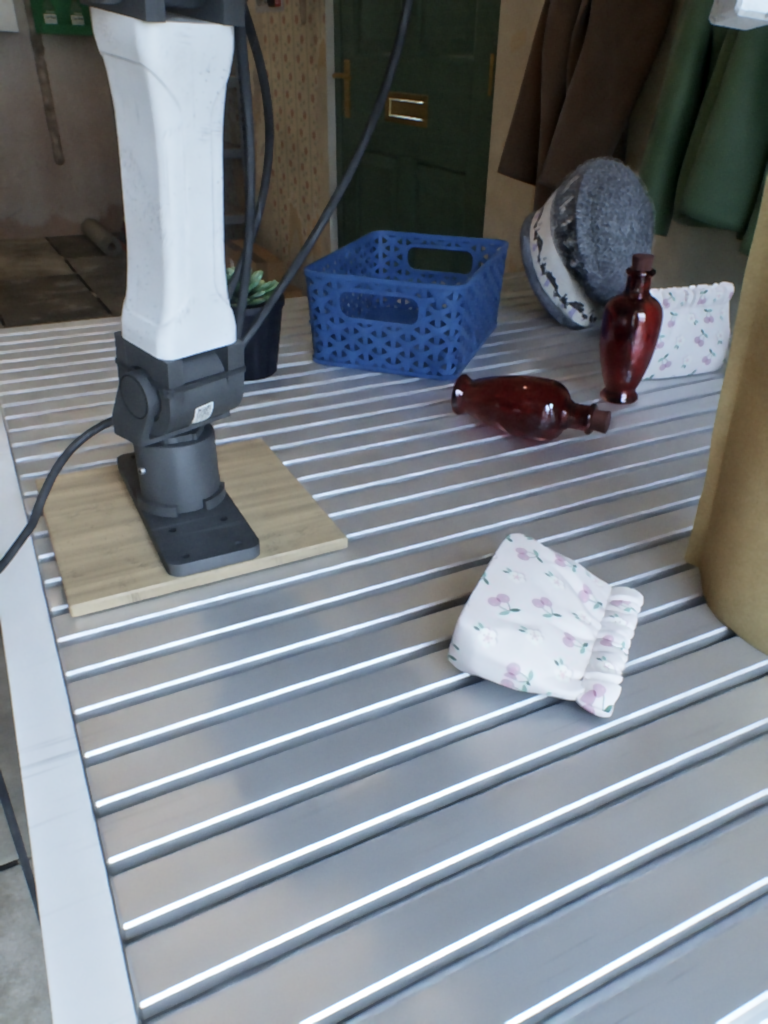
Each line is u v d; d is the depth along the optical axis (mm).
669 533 658
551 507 691
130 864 393
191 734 456
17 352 1011
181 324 532
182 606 561
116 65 461
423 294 906
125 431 592
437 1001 332
